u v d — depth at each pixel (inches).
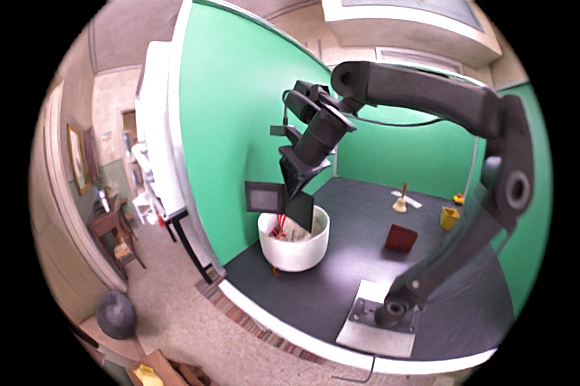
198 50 8.30
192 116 10.66
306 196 12.15
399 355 4.49
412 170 33.40
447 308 6.33
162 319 22.48
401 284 6.81
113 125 45.22
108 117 39.55
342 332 8.46
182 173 10.72
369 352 6.09
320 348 7.57
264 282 14.81
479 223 2.77
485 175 2.89
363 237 20.91
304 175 9.87
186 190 11.30
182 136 10.42
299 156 10.48
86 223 16.53
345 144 42.61
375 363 4.87
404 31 18.20
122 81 38.09
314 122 8.95
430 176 30.43
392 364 4.08
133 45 22.11
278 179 23.67
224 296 36.93
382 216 25.49
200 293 36.37
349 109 8.46
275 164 22.31
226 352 19.66
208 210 14.23
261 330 27.54
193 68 8.86
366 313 9.30
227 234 16.89
